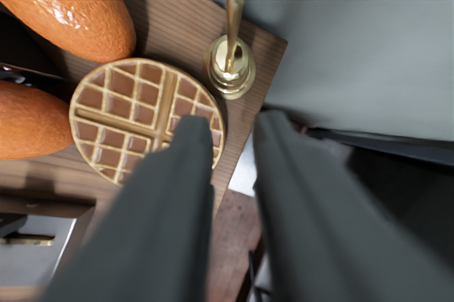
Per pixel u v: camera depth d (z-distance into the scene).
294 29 0.208
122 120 0.183
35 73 0.178
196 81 0.176
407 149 0.571
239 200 1.257
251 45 0.203
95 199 0.245
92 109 0.179
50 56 0.201
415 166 1.025
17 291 0.271
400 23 0.169
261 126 0.050
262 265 1.114
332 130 0.979
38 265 0.234
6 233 0.207
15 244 0.220
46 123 0.168
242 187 0.719
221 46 0.158
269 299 1.165
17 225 0.213
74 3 0.133
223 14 0.195
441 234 0.937
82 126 0.184
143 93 0.178
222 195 0.255
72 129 0.183
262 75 0.211
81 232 0.246
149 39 0.198
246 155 0.680
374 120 0.498
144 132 0.191
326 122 0.765
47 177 0.234
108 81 0.173
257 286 1.140
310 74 0.310
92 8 0.138
